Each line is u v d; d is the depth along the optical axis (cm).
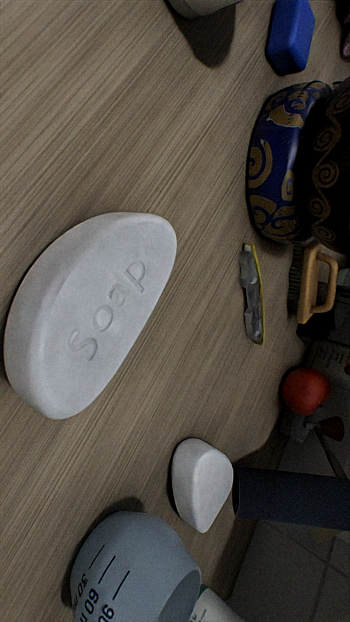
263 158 22.9
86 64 13.0
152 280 14.9
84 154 13.8
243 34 20.5
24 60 11.3
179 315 22.0
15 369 11.5
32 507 15.9
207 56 18.4
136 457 21.8
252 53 21.7
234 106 21.5
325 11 28.7
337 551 45.8
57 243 12.9
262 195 23.9
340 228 21.9
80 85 13.0
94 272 12.5
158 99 16.3
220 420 31.2
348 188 20.0
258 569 48.4
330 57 32.0
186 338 23.3
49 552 17.5
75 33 12.5
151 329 20.0
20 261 12.7
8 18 10.7
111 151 14.9
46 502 16.5
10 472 14.5
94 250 12.2
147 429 22.0
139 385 20.3
